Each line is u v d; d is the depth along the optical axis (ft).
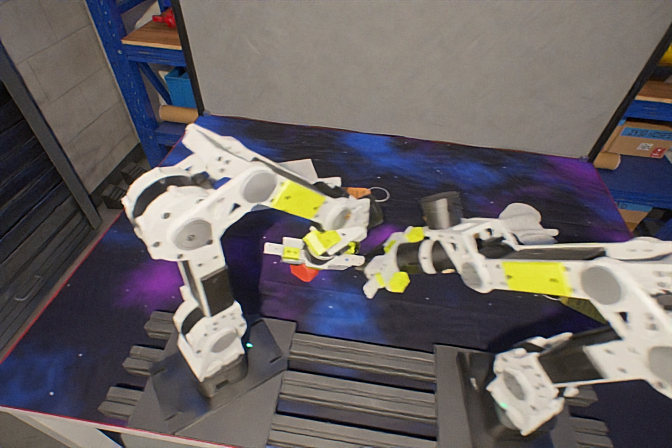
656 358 1.097
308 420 2.038
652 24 3.200
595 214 3.530
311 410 2.199
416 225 3.313
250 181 1.303
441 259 1.993
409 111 4.084
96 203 6.844
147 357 2.261
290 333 2.369
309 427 2.014
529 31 3.368
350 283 2.844
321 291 2.781
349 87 3.985
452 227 1.925
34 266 5.459
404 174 3.819
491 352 2.507
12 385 2.216
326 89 4.048
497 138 4.162
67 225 5.960
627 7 3.138
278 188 1.468
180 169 1.344
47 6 5.341
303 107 4.229
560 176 3.922
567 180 3.880
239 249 3.025
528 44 3.447
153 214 1.183
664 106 4.171
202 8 3.629
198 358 1.941
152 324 2.388
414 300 2.765
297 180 1.657
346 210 1.839
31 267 5.411
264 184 1.357
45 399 2.171
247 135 4.178
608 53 3.401
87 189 6.582
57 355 2.354
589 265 1.204
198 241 1.304
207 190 1.322
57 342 2.413
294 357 2.367
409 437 2.003
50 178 5.555
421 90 3.889
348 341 2.371
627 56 3.397
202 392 2.014
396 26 3.502
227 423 1.990
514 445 1.953
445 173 3.864
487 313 2.717
